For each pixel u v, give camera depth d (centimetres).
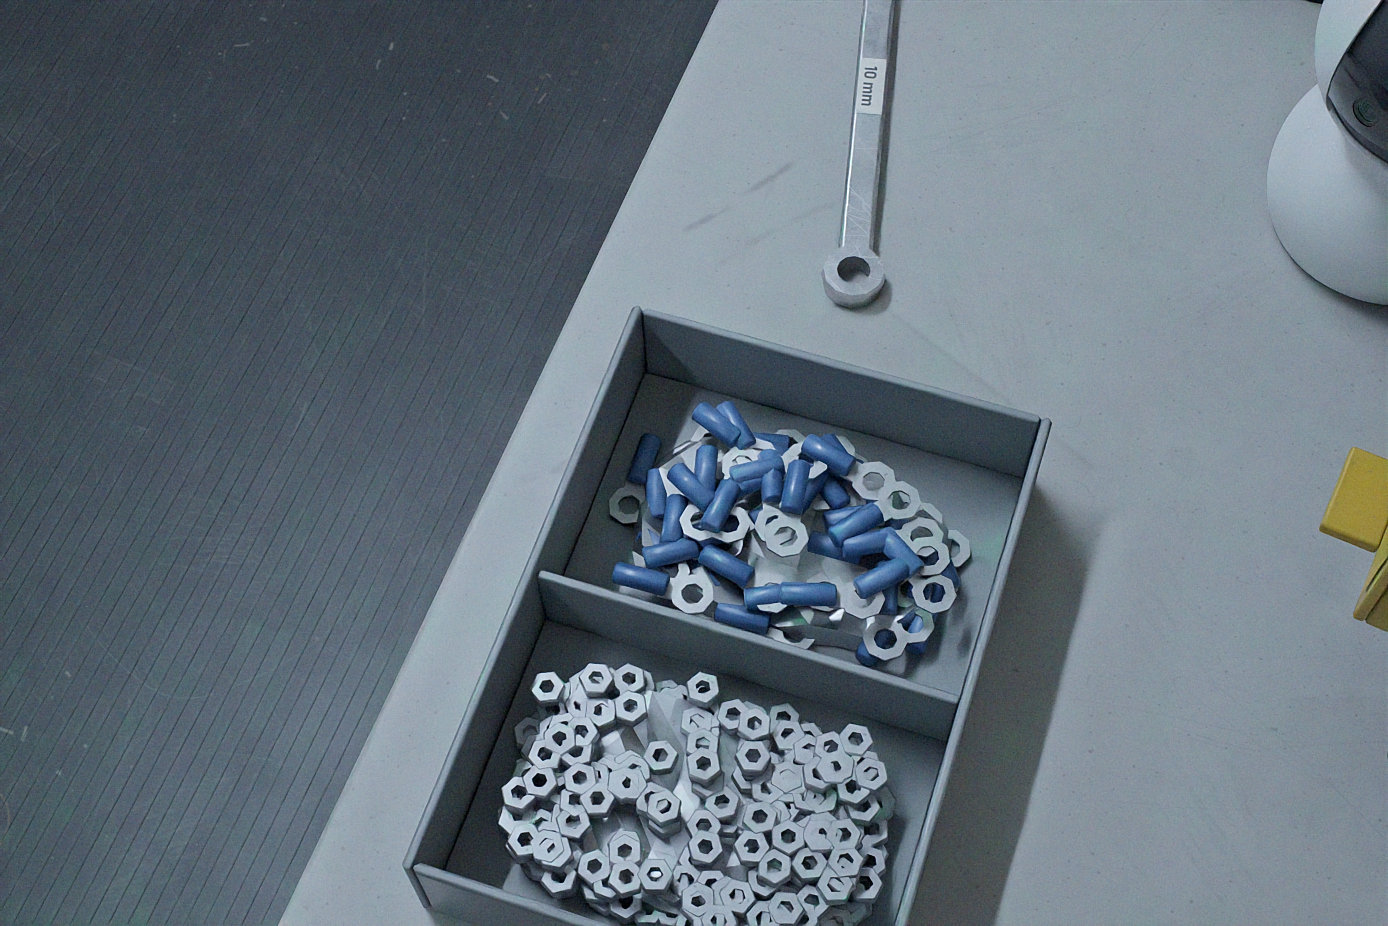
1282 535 54.9
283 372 151.2
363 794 51.9
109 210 158.7
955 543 54.5
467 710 49.3
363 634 140.7
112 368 151.7
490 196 158.6
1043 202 60.3
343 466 147.2
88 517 145.7
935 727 51.1
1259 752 51.9
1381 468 46.8
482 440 148.0
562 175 159.4
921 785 51.3
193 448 148.2
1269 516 55.1
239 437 148.6
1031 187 60.6
